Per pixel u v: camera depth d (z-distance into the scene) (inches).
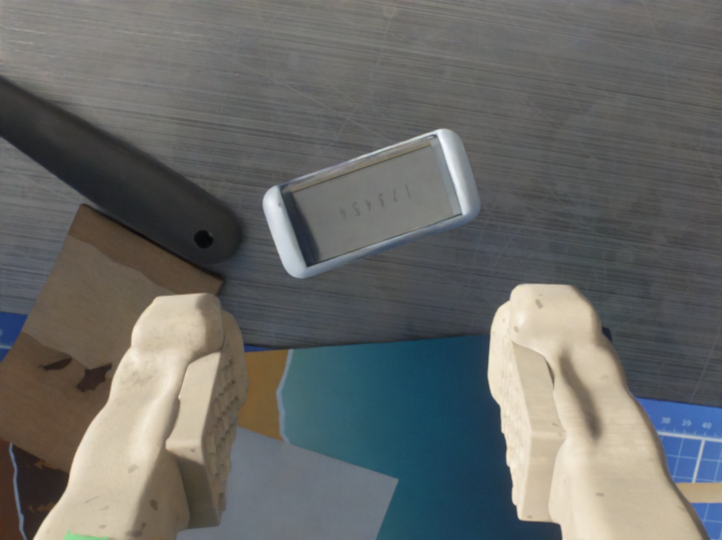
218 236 8.86
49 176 9.47
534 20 9.30
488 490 10.18
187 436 3.29
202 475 3.35
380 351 9.83
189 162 9.49
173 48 9.24
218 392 3.84
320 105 9.41
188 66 9.28
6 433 9.13
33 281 9.69
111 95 9.32
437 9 9.24
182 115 9.38
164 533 2.96
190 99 9.35
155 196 8.69
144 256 9.32
